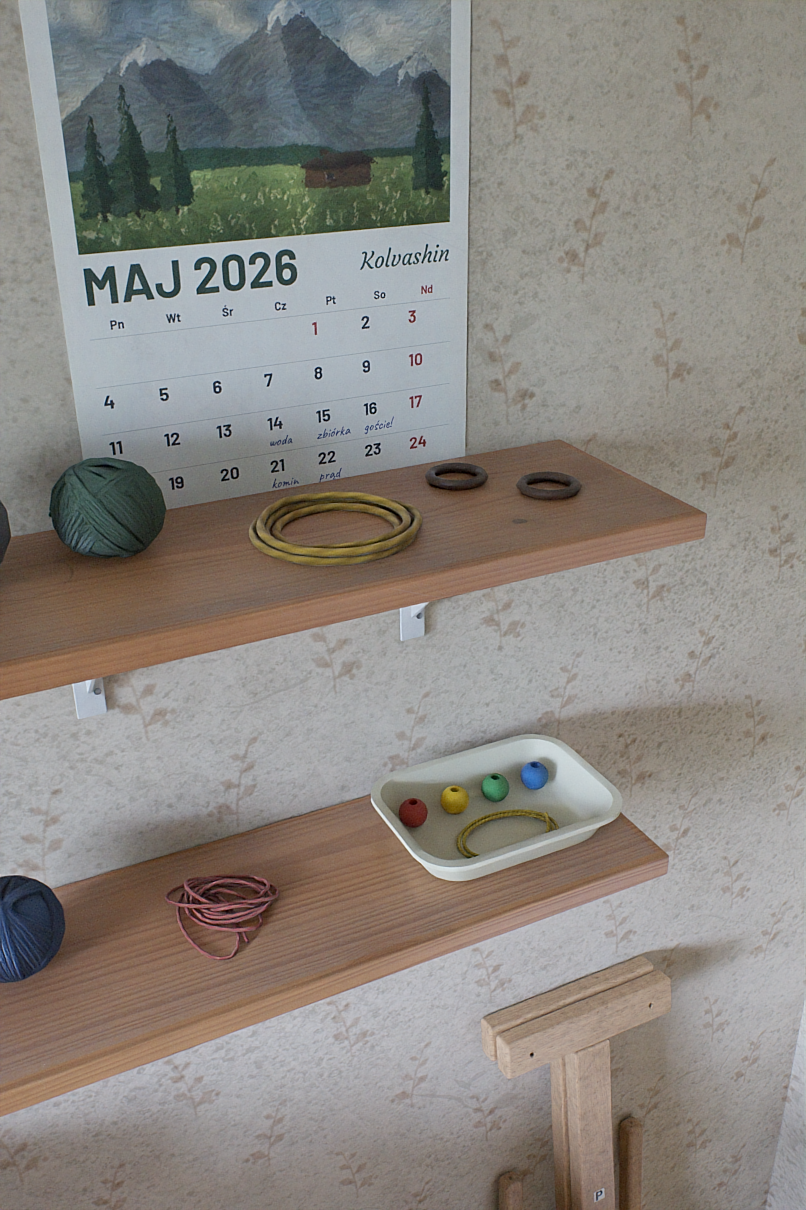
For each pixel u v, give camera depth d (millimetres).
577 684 1092
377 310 850
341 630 950
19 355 754
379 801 961
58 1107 1017
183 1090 1075
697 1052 1431
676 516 810
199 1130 1105
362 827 987
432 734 1037
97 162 727
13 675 634
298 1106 1152
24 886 824
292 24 746
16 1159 1019
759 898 1360
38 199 722
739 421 1051
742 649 1175
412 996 1162
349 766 1010
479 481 863
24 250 730
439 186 834
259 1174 1167
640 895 1259
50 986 827
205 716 925
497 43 812
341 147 791
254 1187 1171
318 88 769
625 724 1142
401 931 872
